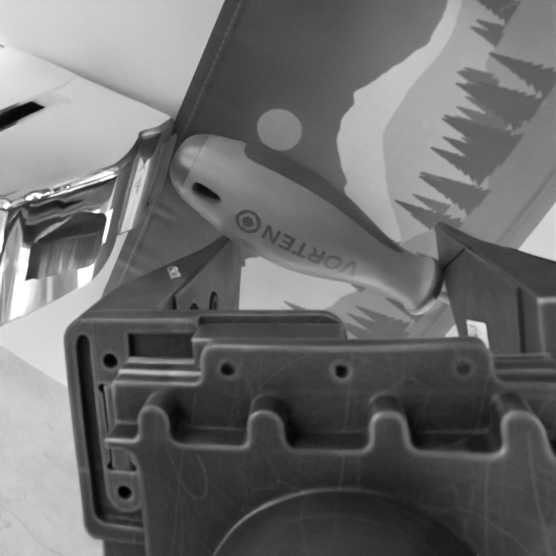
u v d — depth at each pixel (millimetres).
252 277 201
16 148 138
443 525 74
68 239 136
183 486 85
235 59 175
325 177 179
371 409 81
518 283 103
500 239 167
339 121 171
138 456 87
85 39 193
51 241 133
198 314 105
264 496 81
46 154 139
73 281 152
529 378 79
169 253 210
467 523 74
